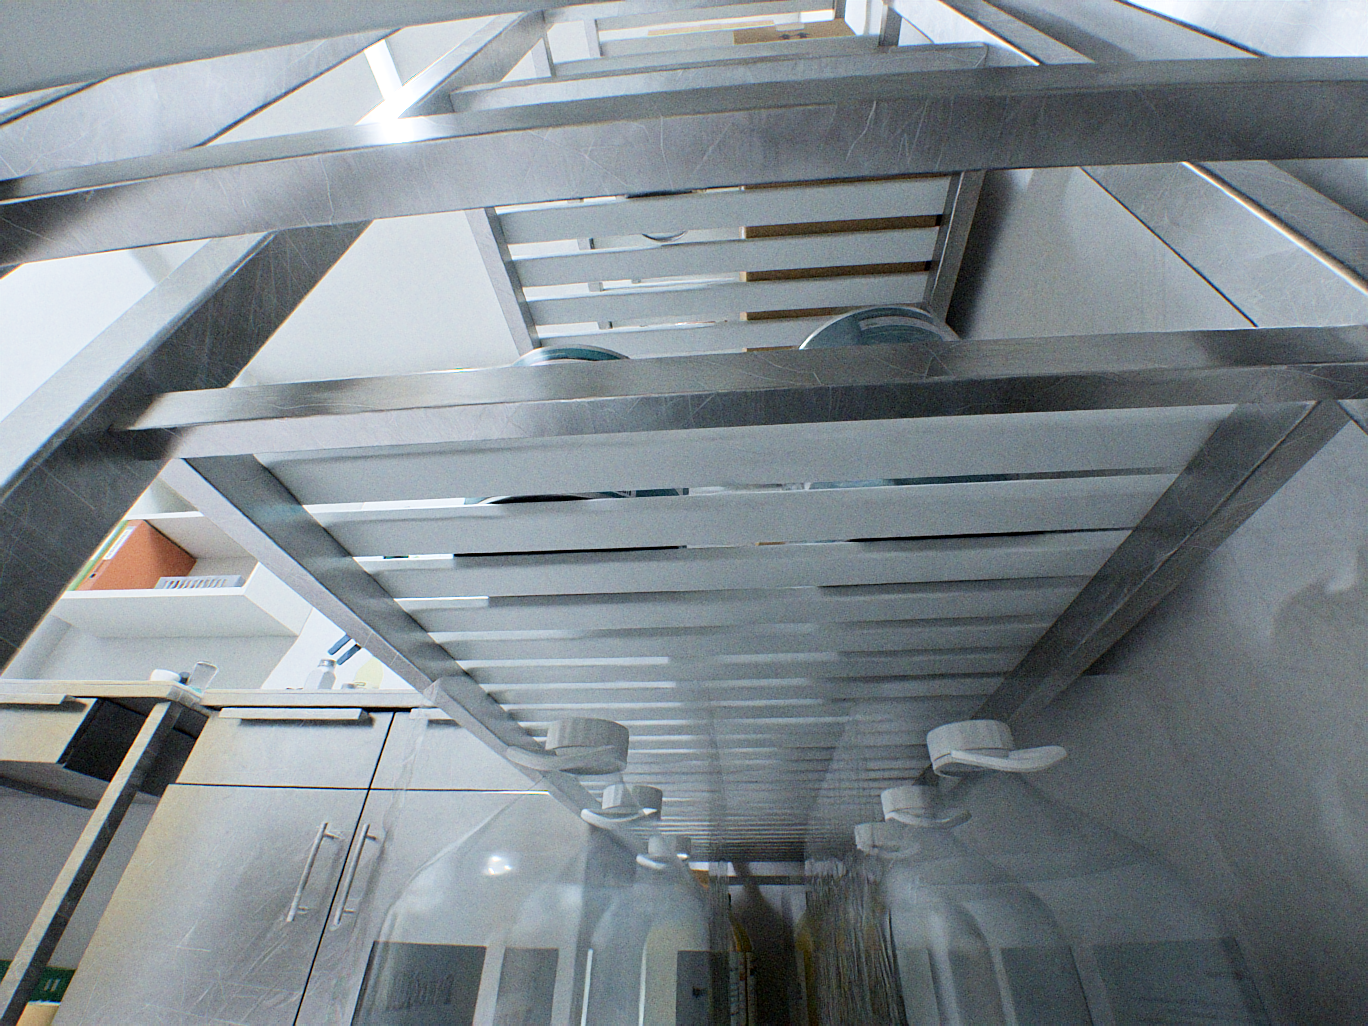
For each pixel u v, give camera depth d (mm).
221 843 1115
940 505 291
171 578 1889
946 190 543
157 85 206
